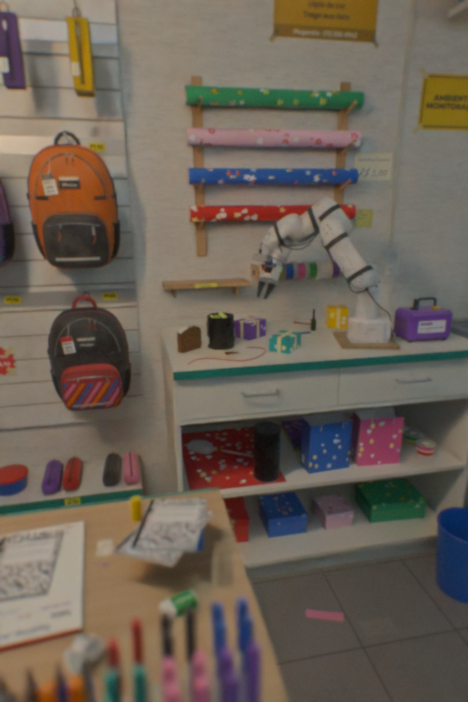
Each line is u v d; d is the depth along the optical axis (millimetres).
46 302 1912
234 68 1831
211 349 1732
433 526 2004
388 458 1875
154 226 1936
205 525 774
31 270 1871
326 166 2007
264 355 1656
